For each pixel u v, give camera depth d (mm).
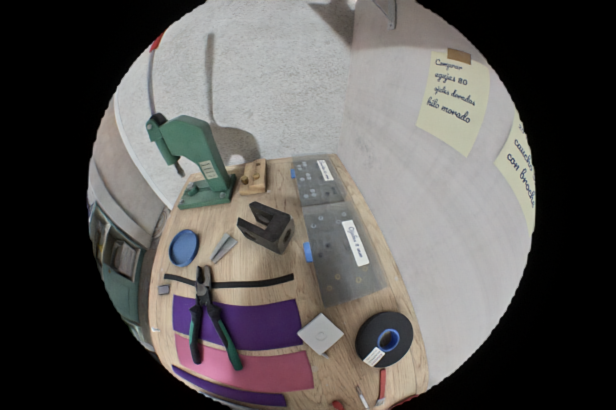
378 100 235
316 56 258
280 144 458
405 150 205
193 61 172
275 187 359
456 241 122
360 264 206
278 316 170
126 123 161
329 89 341
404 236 233
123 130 165
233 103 312
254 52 218
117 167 436
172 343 80
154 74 125
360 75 260
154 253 786
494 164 62
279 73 281
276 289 200
